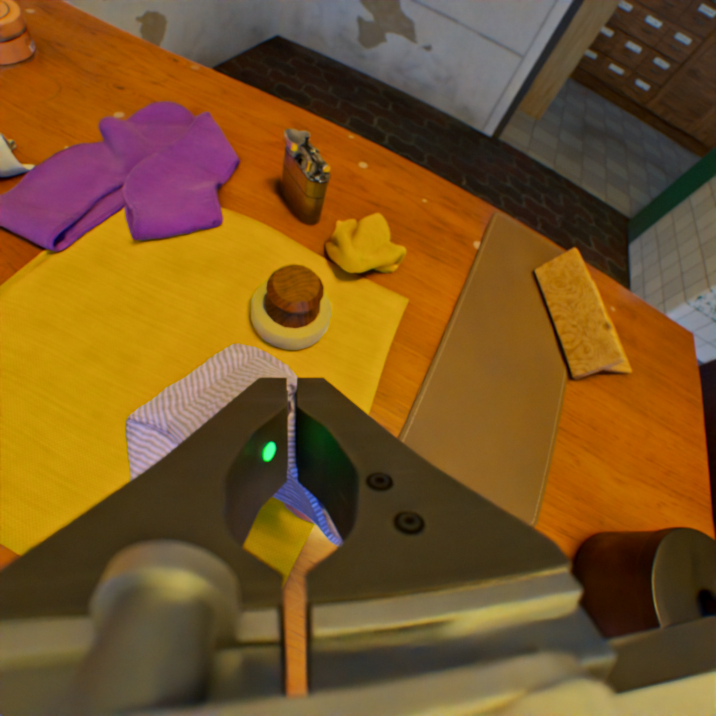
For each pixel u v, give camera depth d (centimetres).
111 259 28.6
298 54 204.0
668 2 246.6
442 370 31.5
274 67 190.8
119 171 32.0
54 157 31.4
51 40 39.6
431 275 36.4
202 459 7.4
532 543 5.7
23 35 35.5
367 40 194.7
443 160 185.7
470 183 182.0
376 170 41.9
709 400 44.2
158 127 36.0
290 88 184.3
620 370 35.8
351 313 31.9
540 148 222.8
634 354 39.4
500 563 5.3
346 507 8.3
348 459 7.9
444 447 28.4
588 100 295.9
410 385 30.4
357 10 184.0
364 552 5.5
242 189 35.6
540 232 178.8
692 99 280.5
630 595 21.2
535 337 36.0
